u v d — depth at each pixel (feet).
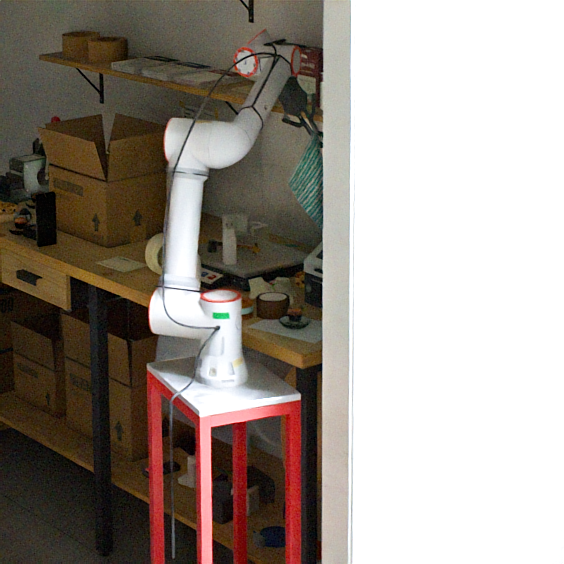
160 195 18.856
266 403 14.827
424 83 14.216
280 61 15.946
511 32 14.774
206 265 17.289
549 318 15.744
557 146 15.407
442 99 14.381
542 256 15.533
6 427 22.364
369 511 14.672
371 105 13.879
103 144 19.731
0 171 23.761
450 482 15.266
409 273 14.486
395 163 14.162
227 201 19.575
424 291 14.639
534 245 15.438
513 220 15.202
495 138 14.874
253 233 18.215
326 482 14.688
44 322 21.527
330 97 13.922
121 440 19.411
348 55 13.670
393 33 13.898
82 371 19.887
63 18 21.863
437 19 14.185
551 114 15.282
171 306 15.267
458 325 14.982
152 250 17.348
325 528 14.791
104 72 19.873
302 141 18.329
